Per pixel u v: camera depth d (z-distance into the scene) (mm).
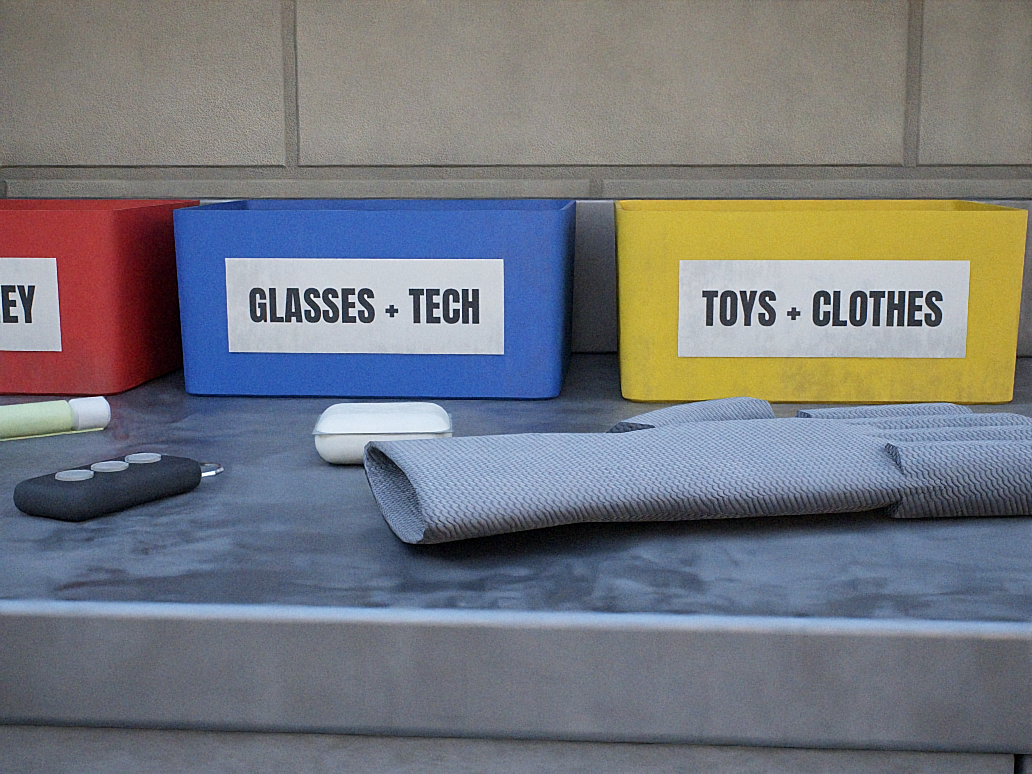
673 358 805
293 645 456
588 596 465
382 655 454
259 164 1039
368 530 545
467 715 455
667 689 449
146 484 581
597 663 449
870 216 787
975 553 513
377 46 1021
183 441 710
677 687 448
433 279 810
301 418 769
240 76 1031
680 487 527
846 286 793
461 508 496
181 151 1042
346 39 1021
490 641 451
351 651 455
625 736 453
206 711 462
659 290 799
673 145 1014
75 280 824
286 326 821
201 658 459
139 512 573
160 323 898
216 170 1042
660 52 1006
